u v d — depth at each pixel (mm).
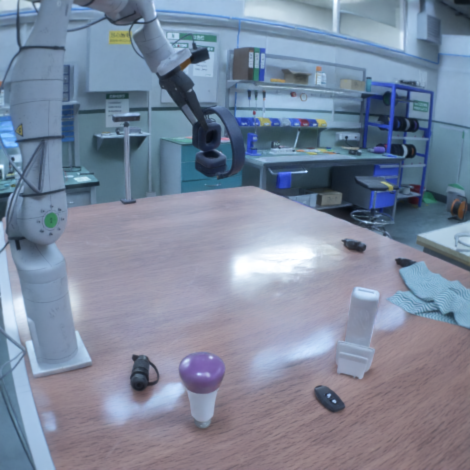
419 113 5565
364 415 650
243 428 624
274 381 741
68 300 726
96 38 3012
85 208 1750
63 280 703
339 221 1702
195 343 850
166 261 1247
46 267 668
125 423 616
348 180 4675
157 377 736
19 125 572
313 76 4411
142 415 638
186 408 663
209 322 931
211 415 606
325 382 739
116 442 574
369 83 4546
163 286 1090
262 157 3709
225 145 3544
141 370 707
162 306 990
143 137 3489
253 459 561
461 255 1498
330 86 4501
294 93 4230
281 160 3604
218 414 653
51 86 576
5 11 2657
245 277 1164
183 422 630
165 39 889
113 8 739
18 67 547
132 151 3658
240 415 653
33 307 680
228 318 951
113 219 1615
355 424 630
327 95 4524
